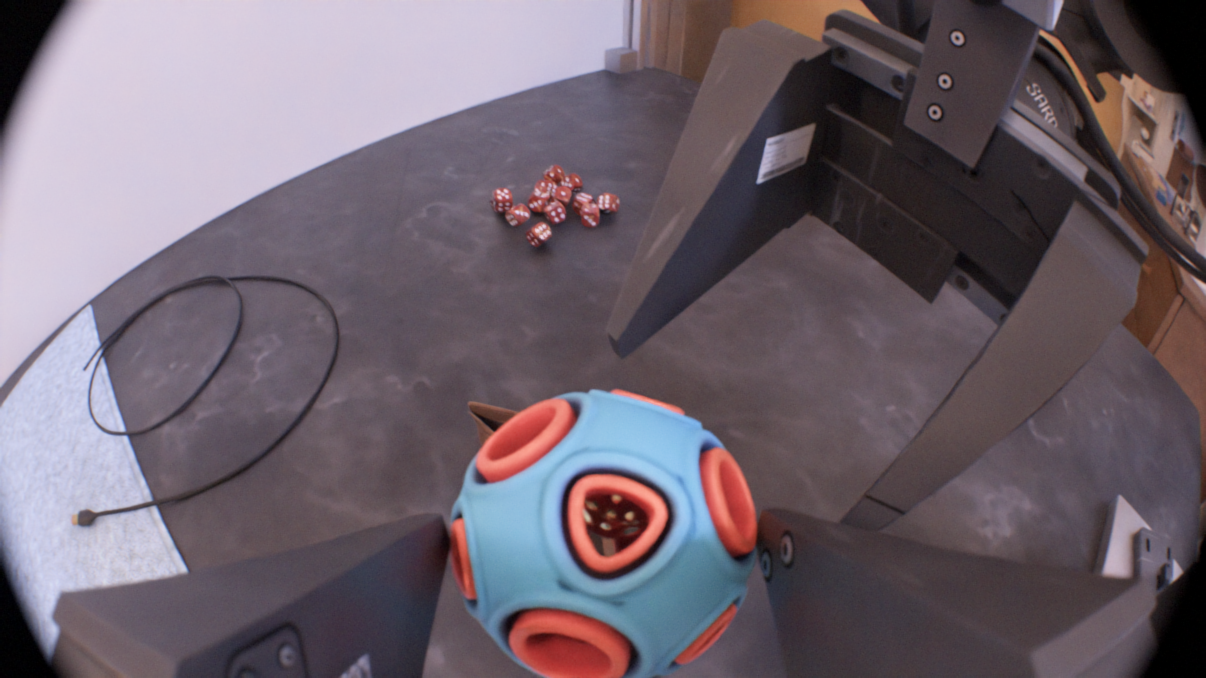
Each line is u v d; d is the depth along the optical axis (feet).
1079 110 0.376
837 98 0.492
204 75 1.328
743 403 1.129
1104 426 1.046
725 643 0.779
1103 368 1.208
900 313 1.345
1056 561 0.801
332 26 1.588
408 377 1.161
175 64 1.209
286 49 1.514
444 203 1.666
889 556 0.224
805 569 0.287
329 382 1.143
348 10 1.590
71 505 0.794
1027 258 0.359
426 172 1.820
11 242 0.901
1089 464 0.965
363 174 1.830
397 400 1.116
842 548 0.252
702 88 0.435
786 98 0.407
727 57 0.419
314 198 1.723
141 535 0.800
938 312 1.356
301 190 1.772
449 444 1.044
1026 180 0.312
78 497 0.816
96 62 0.918
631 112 2.211
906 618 0.170
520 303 1.334
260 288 1.377
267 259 1.475
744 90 0.410
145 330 1.251
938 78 0.330
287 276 1.413
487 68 2.194
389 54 1.833
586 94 2.365
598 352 1.225
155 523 0.828
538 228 1.451
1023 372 0.277
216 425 1.038
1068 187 0.276
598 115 2.177
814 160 0.510
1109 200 0.270
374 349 1.218
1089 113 0.364
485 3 1.971
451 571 0.860
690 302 0.534
